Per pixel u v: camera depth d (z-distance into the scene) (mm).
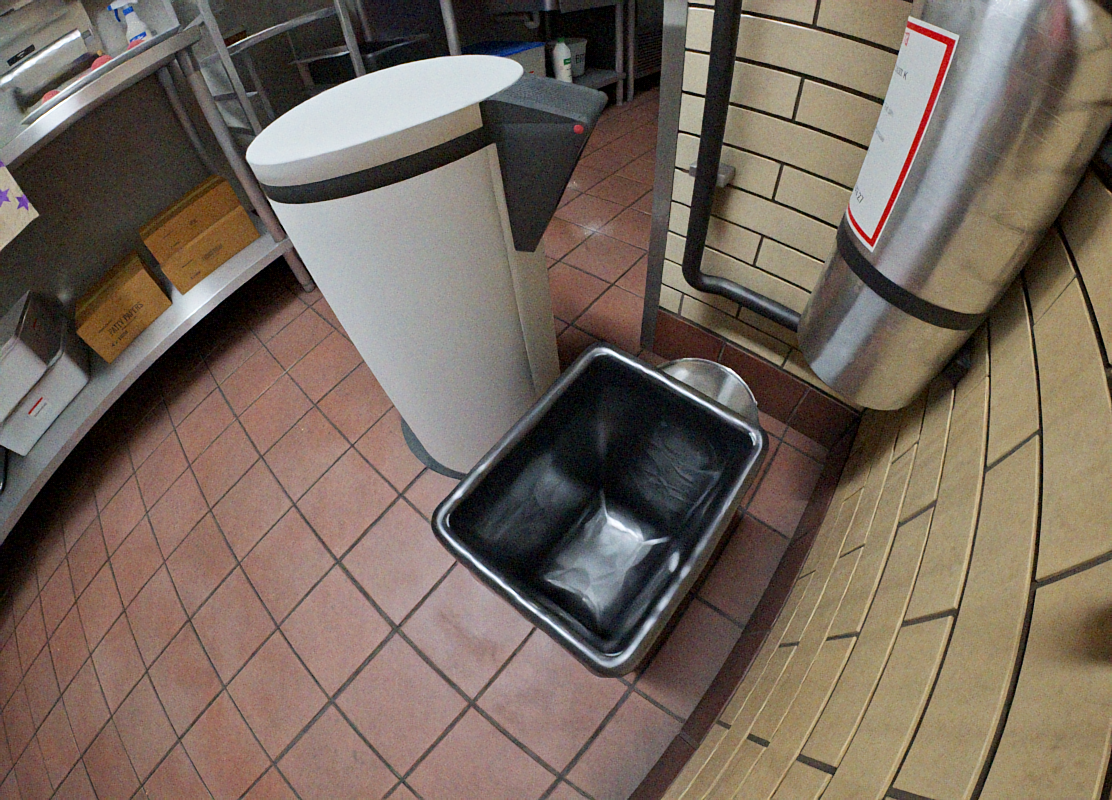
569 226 1373
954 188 212
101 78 456
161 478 909
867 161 289
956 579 211
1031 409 207
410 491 865
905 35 199
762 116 483
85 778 420
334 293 470
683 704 606
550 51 1815
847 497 557
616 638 409
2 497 634
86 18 531
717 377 783
